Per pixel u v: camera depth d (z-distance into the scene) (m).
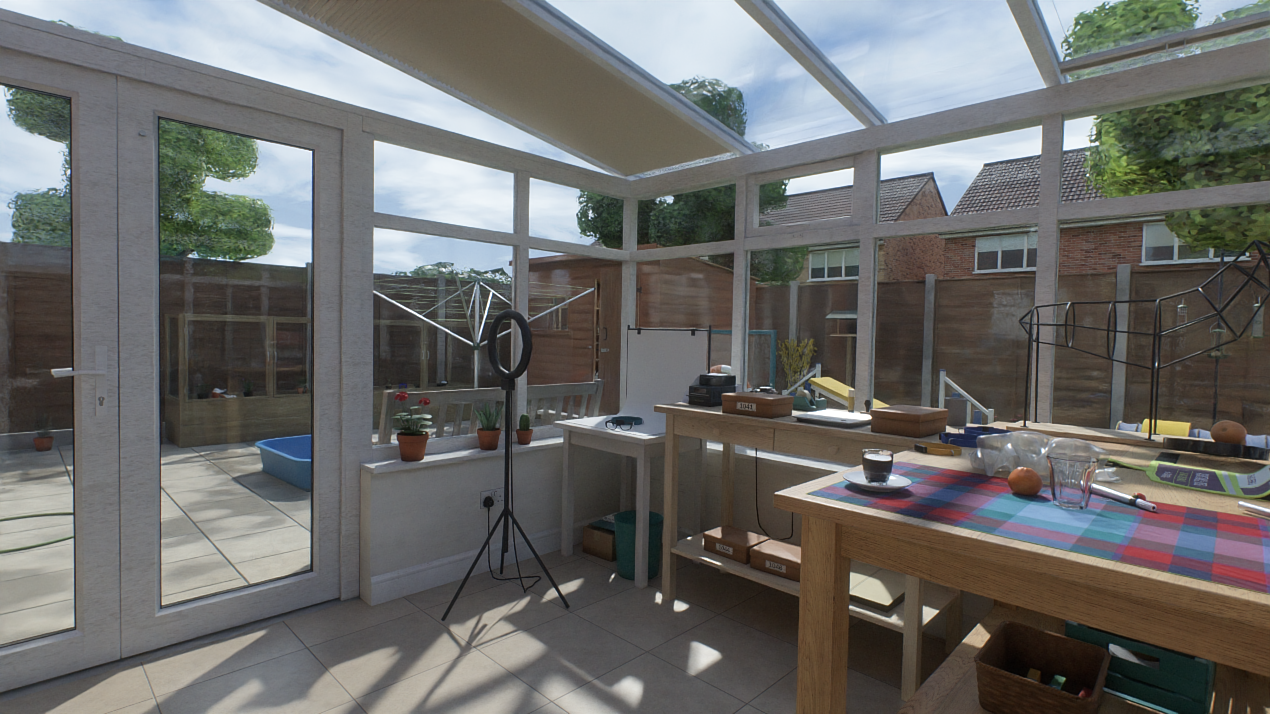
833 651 1.145
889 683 2.131
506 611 2.617
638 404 3.508
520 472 3.191
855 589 2.257
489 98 3.027
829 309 8.230
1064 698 1.449
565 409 8.733
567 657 2.258
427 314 8.549
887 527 1.024
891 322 7.650
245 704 1.938
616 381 7.302
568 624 2.513
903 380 7.557
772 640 2.416
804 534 1.176
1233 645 0.782
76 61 2.006
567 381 8.706
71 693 1.976
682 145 3.292
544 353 9.064
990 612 2.142
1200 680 1.527
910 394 7.497
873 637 2.457
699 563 3.189
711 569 3.134
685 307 7.816
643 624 2.526
